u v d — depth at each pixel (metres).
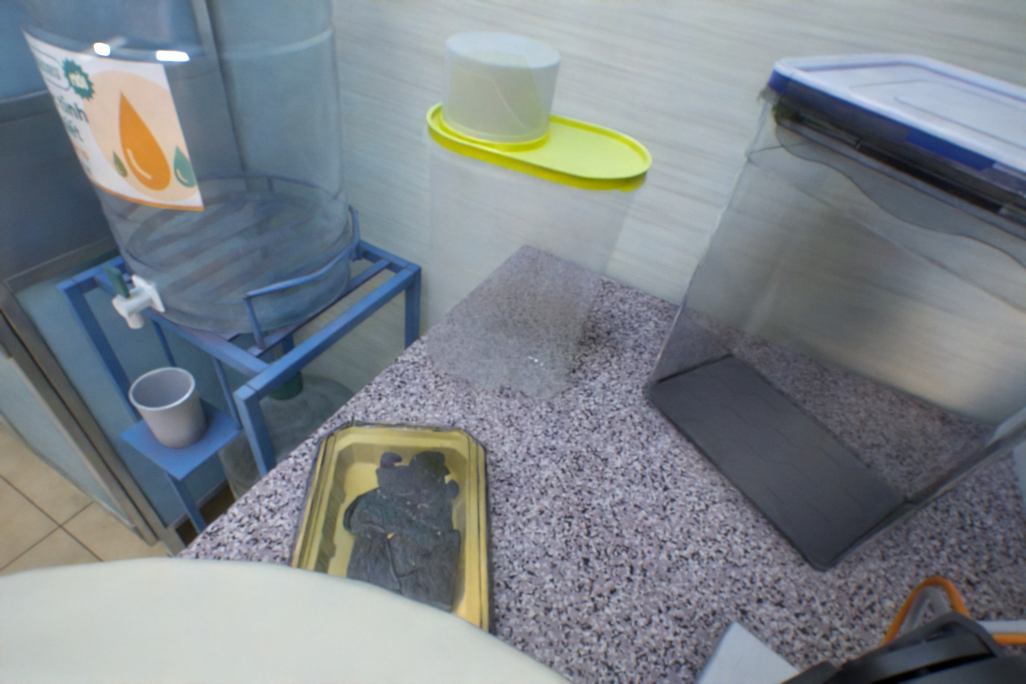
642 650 0.344
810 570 0.397
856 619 0.373
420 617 0.099
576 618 0.354
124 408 0.897
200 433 0.720
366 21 0.631
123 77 0.420
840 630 0.367
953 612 0.202
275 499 0.392
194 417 0.694
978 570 0.412
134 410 0.826
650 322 0.593
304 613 0.092
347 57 0.674
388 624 0.095
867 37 0.416
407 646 0.091
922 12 0.393
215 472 1.176
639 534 0.403
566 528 0.400
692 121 0.514
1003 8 0.372
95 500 1.132
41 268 0.686
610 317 0.592
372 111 0.703
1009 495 0.469
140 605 0.089
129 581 0.095
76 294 0.672
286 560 0.361
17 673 0.072
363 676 0.081
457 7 0.567
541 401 0.490
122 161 0.473
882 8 0.403
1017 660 0.161
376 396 0.474
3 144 0.597
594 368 0.530
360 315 0.686
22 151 0.615
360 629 0.091
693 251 0.588
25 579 0.096
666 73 0.502
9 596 0.091
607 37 0.510
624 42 0.505
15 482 1.297
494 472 0.429
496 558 0.378
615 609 0.361
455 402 0.478
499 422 0.467
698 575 0.384
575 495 0.422
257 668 0.078
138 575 0.097
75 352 0.781
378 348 1.016
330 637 0.088
